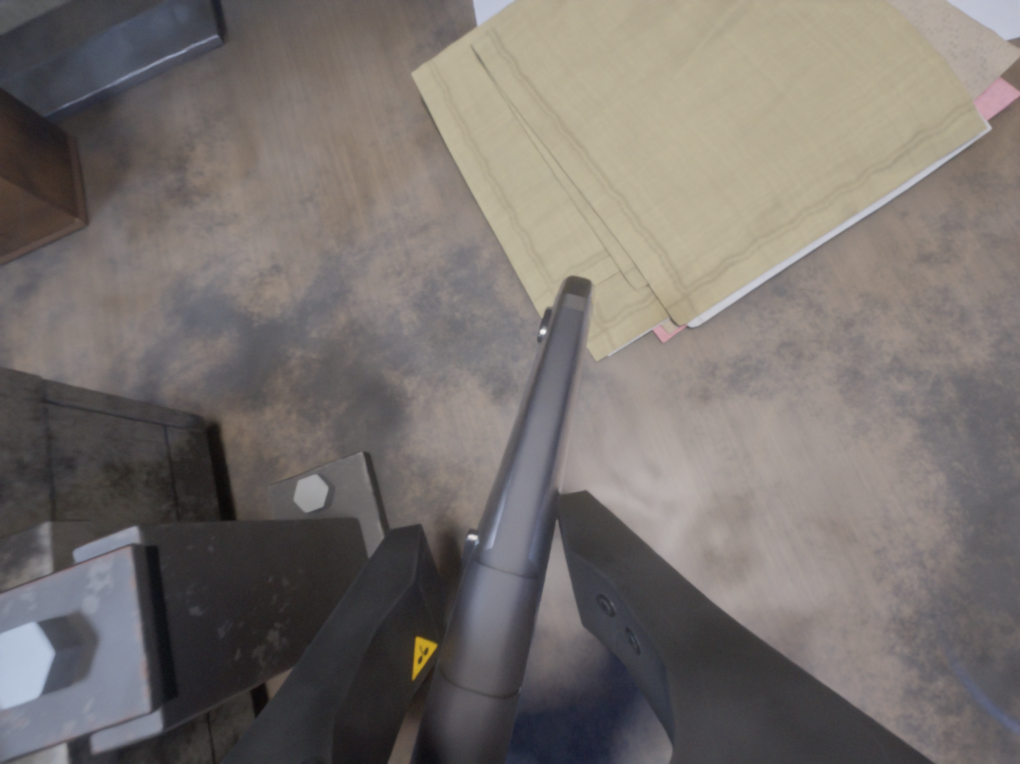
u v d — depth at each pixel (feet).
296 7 0.928
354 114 0.850
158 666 0.329
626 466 0.649
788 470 0.615
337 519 0.615
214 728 0.562
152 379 0.805
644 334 0.682
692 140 0.668
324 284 0.788
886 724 0.544
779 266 0.649
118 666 0.324
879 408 0.612
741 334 0.660
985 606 0.551
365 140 0.835
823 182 0.637
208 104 0.914
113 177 0.915
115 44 0.963
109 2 1.022
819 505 0.601
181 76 0.941
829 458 0.610
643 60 0.707
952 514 0.575
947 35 0.641
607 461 0.654
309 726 0.305
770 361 0.646
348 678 0.328
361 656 0.341
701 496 0.625
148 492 0.591
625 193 0.677
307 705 0.317
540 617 0.627
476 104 0.770
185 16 0.946
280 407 0.754
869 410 0.614
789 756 0.244
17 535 0.389
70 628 0.334
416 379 0.726
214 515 0.677
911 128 0.631
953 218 0.645
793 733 0.252
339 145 0.842
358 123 0.845
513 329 0.717
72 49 0.981
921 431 0.599
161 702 0.322
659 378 0.666
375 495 0.677
